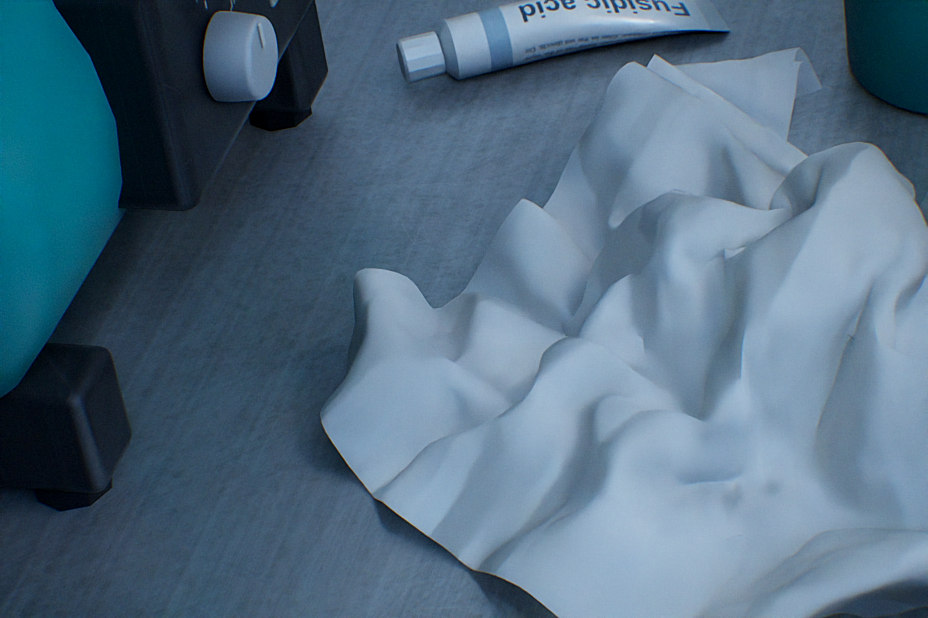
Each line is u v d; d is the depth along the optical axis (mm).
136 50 729
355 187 898
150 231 892
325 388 813
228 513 772
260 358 829
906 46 875
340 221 883
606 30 937
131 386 826
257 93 760
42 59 715
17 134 698
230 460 791
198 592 747
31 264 709
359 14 989
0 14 708
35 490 784
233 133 784
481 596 731
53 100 715
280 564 752
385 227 877
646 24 939
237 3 782
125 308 859
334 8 995
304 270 864
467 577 738
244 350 833
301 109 922
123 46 729
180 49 742
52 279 719
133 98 739
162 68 733
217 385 821
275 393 814
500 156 902
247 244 879
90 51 733
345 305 846
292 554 754
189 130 751
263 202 898
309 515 767
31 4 718
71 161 721
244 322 845
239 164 918
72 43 729
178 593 748
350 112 936
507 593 731
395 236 872
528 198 880
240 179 911
